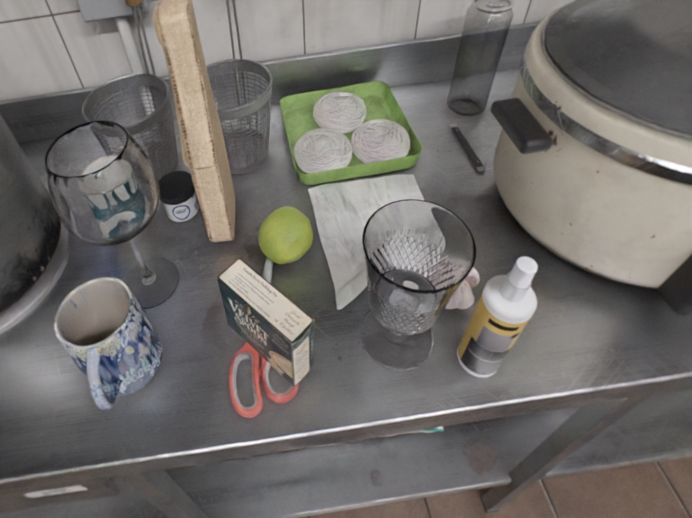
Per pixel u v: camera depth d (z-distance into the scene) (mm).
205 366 503
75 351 418
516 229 586
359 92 794
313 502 912
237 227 634
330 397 468
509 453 936
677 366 455
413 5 731
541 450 777
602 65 426
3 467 452
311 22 732
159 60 750
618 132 392
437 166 676
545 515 1043
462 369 474
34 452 459
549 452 753
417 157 659
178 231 639
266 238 551
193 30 426
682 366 455
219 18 711
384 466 943
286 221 545
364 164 650
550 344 482
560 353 475
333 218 617
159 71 763
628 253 452
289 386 480
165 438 456
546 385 455
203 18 708
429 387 465
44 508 950
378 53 771
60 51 720
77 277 602
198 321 541
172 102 794
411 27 757
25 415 485
